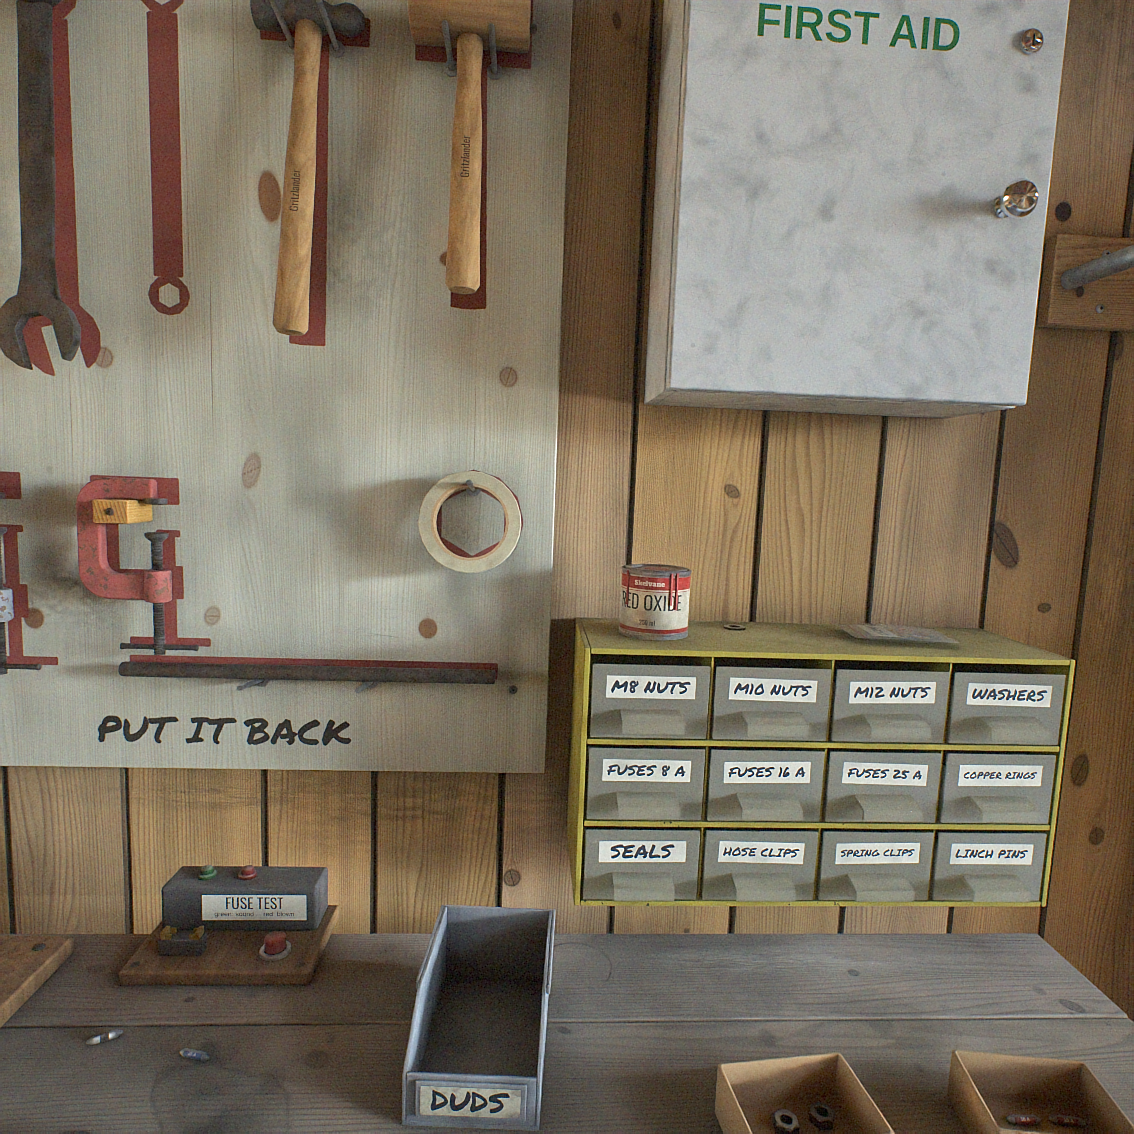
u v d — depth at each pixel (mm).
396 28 760
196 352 785
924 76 691
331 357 794
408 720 847
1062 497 907
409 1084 536
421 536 780
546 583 838
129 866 897
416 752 852
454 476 782
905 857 768
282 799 892
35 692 818
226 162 765
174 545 808
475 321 799
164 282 775
